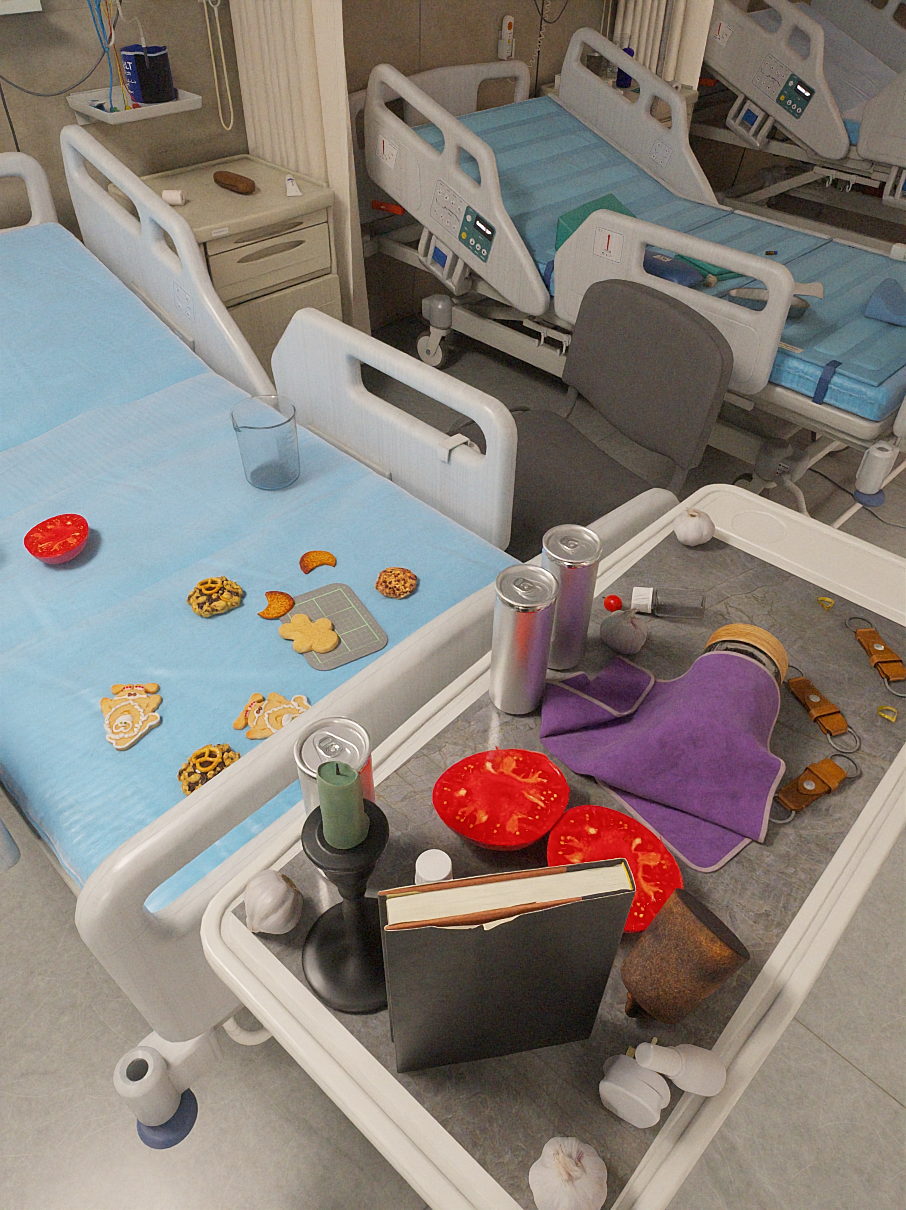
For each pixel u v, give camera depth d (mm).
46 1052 1478
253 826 1094
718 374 1743
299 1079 1452
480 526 1615
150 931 816
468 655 992
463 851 759
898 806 798
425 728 864
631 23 3623
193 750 1182
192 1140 1383
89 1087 1438
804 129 3500
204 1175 1347
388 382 3258
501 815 740
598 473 1982
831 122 3417
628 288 1938
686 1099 614
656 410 1932
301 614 1366
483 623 981
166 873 786
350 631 1355
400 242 3198
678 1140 595
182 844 783
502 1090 616
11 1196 1323
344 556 1497
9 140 2305
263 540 1526
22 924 1648
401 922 478
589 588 847
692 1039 644
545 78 3572
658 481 2791
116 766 1160
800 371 2134
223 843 1074
